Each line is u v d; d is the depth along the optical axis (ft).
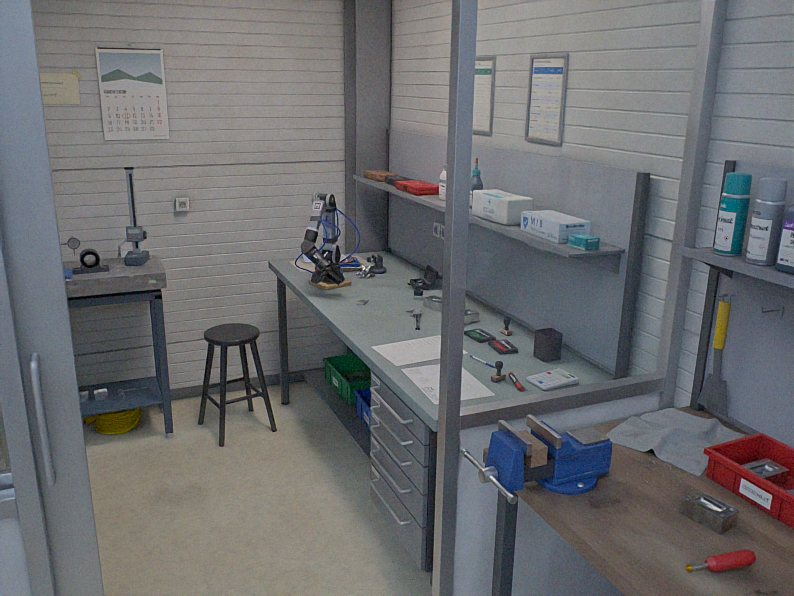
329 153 13.685
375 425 8.407
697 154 6.585
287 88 13.046
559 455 5.336
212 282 13.477
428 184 11.171
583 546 4.910
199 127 12.633
